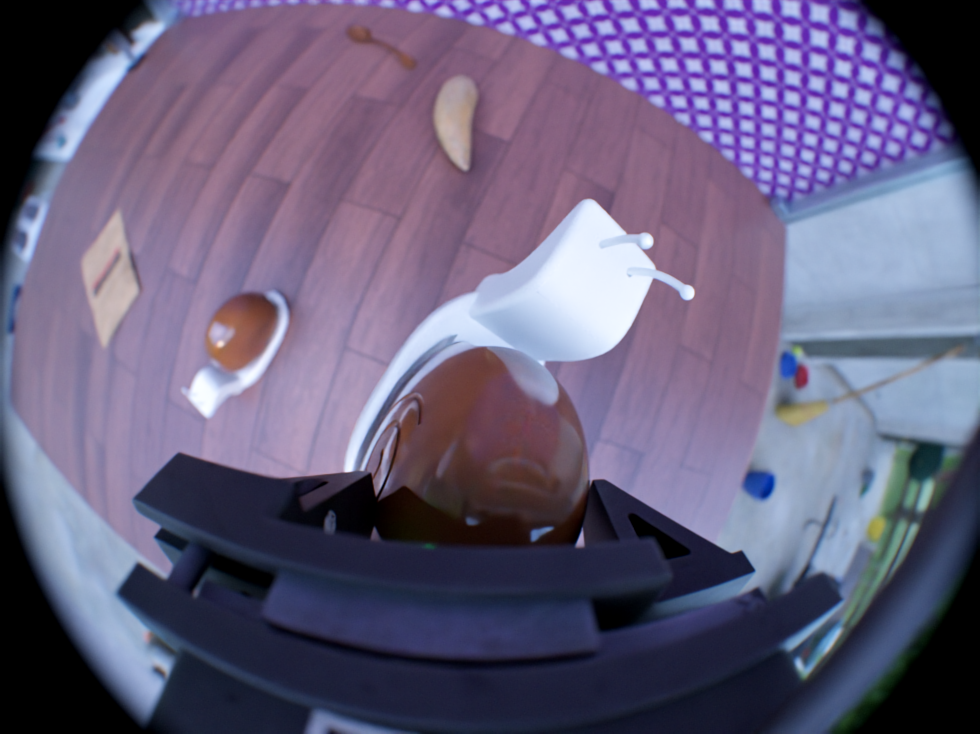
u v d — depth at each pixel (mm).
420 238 423
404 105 411
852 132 258
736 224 541
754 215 556
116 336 308
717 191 531
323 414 400
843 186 374
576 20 370
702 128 506
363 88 396
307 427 395
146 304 327
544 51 457
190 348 353
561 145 462
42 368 227
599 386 475
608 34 380
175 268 341
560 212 461
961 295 391
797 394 1730
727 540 1610
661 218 498
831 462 1928
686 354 508
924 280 570
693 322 511
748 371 544
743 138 466
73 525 700
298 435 392
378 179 409
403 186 416
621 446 484
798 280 1267
